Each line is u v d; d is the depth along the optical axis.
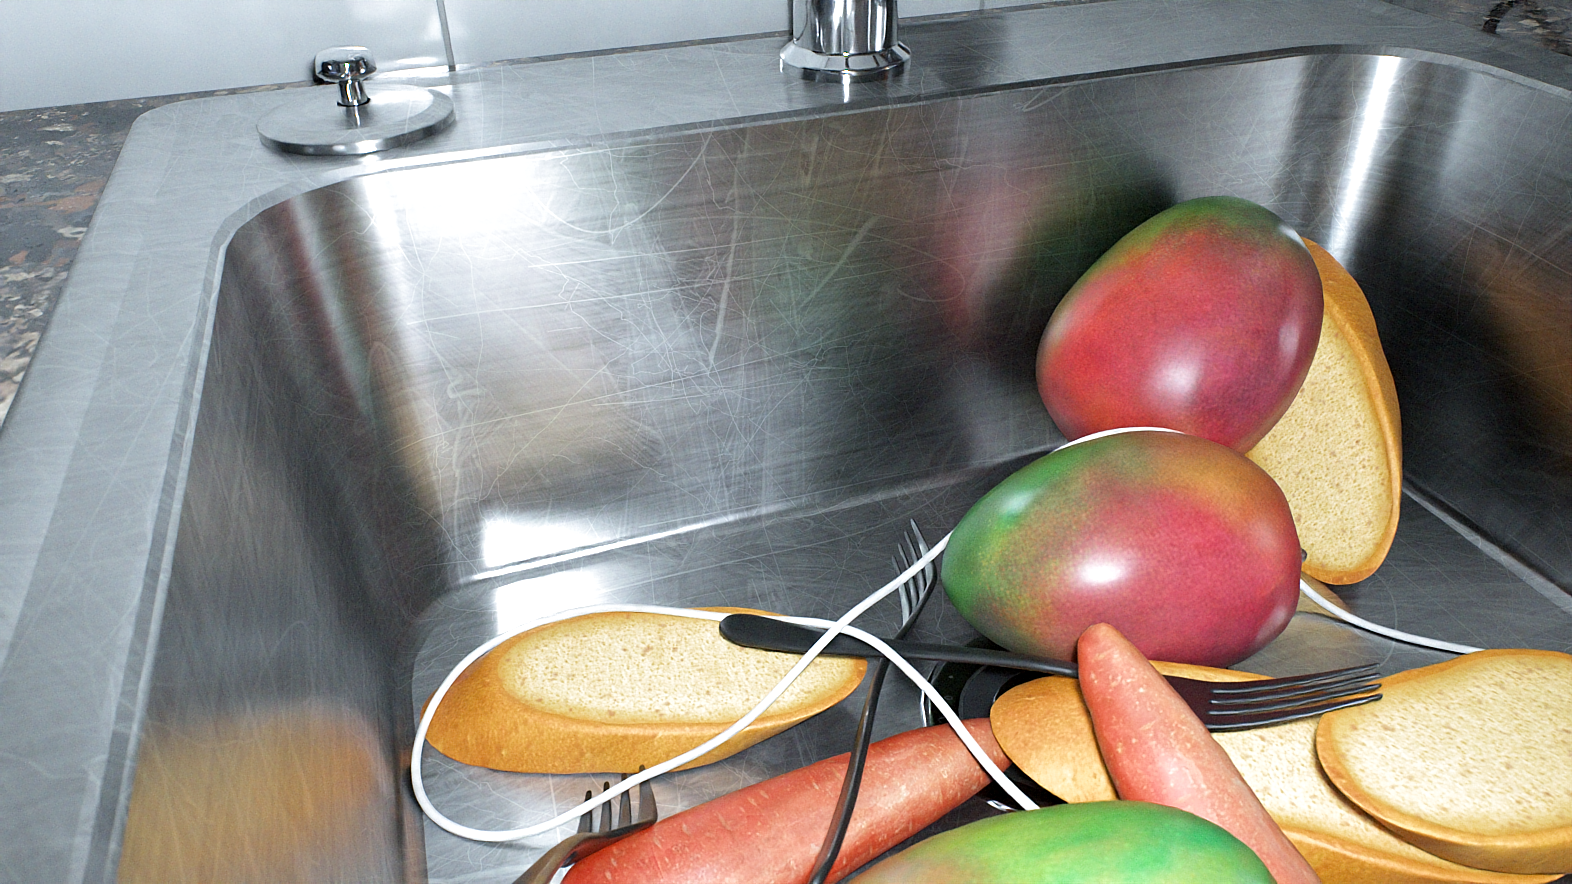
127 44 0.440
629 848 0.311
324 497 0.377
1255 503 0.366
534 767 0.378
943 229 0.456
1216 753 0.294
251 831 0.215
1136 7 0.529
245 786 0.219
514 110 0.420
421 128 0.391
